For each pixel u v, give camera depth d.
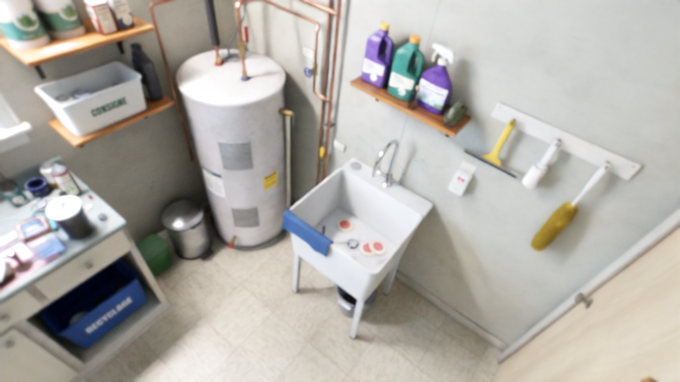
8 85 1.416
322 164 2.383
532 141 1.447
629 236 1.423
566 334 1.553
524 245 1.755
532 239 1.635
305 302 2.390
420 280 2.439
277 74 1.916
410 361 2.211
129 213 2.211
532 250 1.743
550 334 1.733
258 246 2.582
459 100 1.485
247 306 2.326
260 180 2.156
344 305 2.162
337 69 1.854
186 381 1.997
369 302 2.333
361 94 1.850
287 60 2.040
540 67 1.282
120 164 1.990
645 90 1.139
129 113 1.672
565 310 1.702
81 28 1.404
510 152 1.531
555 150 1.360
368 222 2.173
